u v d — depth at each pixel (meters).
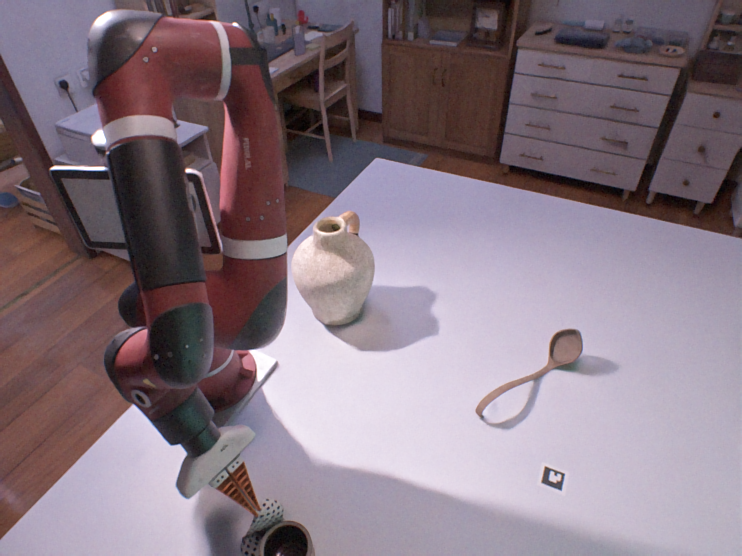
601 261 1.449
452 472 0.988
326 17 3.693
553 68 2.757
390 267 1.460
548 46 2.689
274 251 0.802
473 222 1.613
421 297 1.362
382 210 1.680
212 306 0.816
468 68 3.096
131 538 0.912
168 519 0.937
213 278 0.837
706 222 2.890
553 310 1.309
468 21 3.226
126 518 0.940
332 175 3.414
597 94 2.730
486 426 1.062
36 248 2.915
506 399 1.111
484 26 3.000
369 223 1.627
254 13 3.385
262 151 0.744
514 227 1.585
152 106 0.622
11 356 2.297
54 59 2.323
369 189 1.782
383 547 0.888
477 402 1.107
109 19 0.614
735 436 1.023
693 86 2.496
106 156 0.620
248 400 1.131
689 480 0.958
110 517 0.942
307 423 1.082
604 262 1.445
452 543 0.889
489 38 3.094
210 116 2.675
